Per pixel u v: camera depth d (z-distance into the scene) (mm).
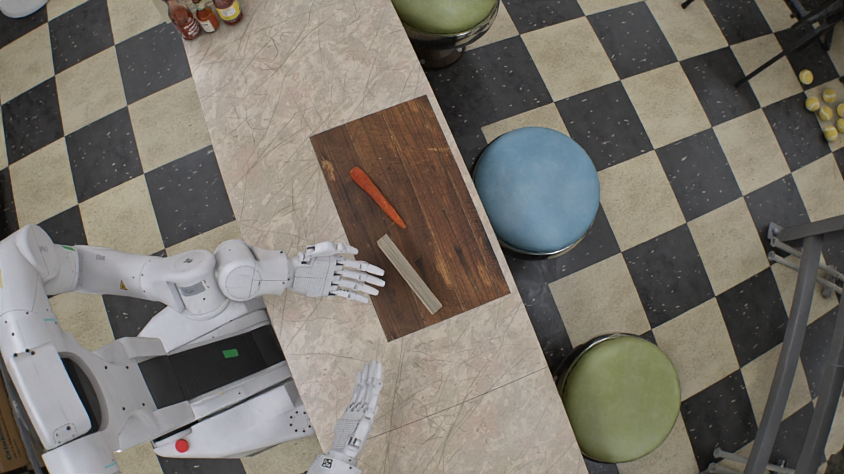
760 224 2008
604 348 1513
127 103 2046
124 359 957
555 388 1165
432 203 1221
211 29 1260
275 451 1858
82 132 2026
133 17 2107
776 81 2110
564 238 1556
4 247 714
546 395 1162
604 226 1995
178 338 1542
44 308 713
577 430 1475
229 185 1222
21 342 664
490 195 1569
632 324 1942
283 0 1295
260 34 1280
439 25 1657
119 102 2046
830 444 1867
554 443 1146
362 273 1032
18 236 733
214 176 2004
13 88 2057
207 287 888
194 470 1839
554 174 1581
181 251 1960
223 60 1269
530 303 1950
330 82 1262
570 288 1959
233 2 1195
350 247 980
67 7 2118
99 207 1980
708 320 1947
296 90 1258
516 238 1556
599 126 2054
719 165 2041
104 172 2002
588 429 1472
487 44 2098
